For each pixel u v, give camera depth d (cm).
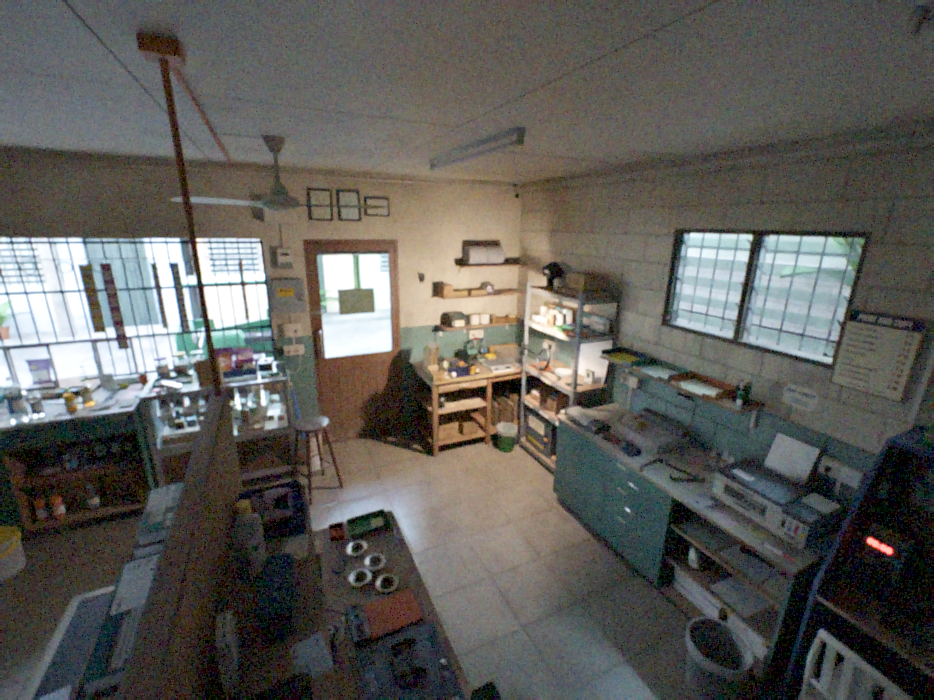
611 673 219.7
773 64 117.7
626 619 250.1
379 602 171.3
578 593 267.3
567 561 292.6
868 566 179.2
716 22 94.3
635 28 98.0
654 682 215.7
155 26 101.3
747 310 259.5
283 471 374.0
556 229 413.9
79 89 152.1
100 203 313.4
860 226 202.1
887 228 193.5
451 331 467.5
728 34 100.0
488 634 239.5
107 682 71.7
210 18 96.8
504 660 225.3
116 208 318.0
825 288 356.0
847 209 205.9
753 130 196.9
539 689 211.5
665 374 296.5
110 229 319.6
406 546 202.5
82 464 319.0
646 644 235.3
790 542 204.0
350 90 147.8
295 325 390.9
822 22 93.5
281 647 82.0
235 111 178.6
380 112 176.6
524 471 398.8
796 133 201.4
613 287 352.8
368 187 391.5
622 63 118.9
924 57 111.2
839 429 218.5
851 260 276.5
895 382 194.7
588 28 98.4
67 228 309.0
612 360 327.3
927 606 176.2
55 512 305.9
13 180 290.8
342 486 368.3
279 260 370.5
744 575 214.2
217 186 341.6
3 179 288.6
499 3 88.0
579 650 231.3
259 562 96.3
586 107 163.5
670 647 233.9
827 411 222.5
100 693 71.4
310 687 72.2
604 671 220.6
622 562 292.7
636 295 331.4
